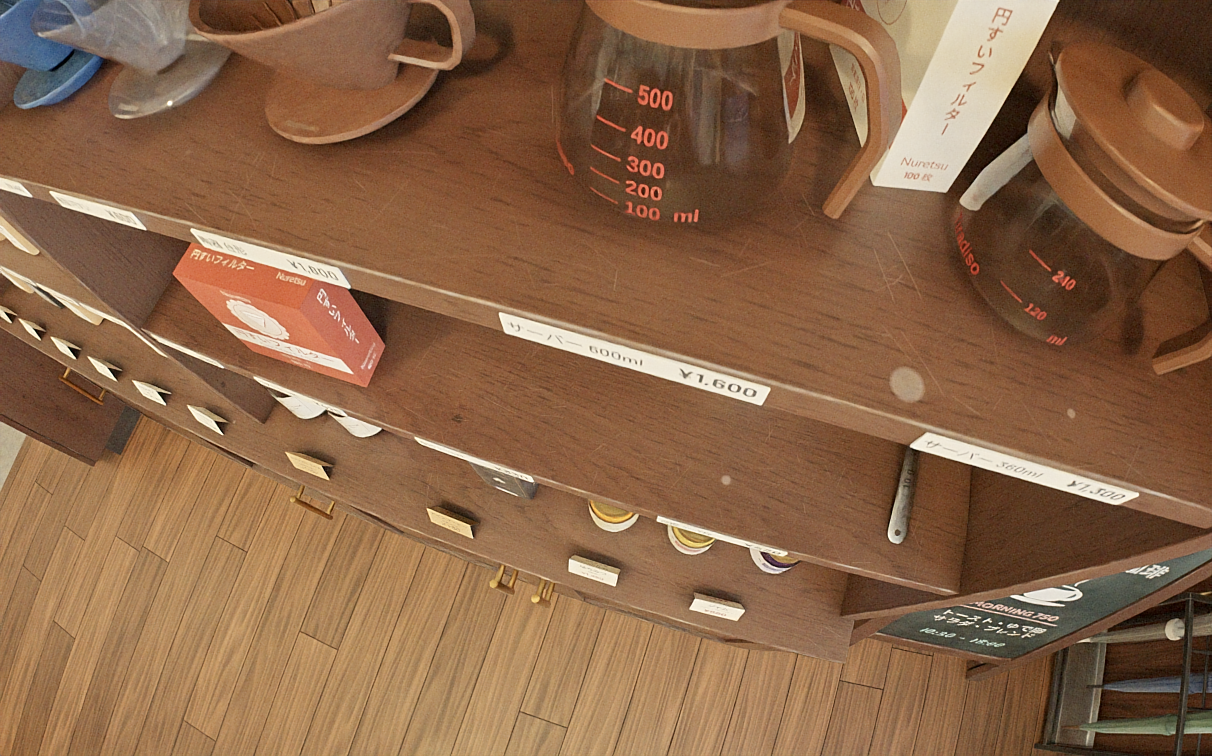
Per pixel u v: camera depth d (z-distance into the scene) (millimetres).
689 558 745
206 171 278
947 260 245
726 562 741
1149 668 1038
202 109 302
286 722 1237
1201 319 231
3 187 311
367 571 1415
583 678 1306
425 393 524
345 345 475
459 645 1339
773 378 221
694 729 1248
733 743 1230
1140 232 159
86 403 1378
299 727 1234
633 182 226
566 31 317
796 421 508
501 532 762
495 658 1326
